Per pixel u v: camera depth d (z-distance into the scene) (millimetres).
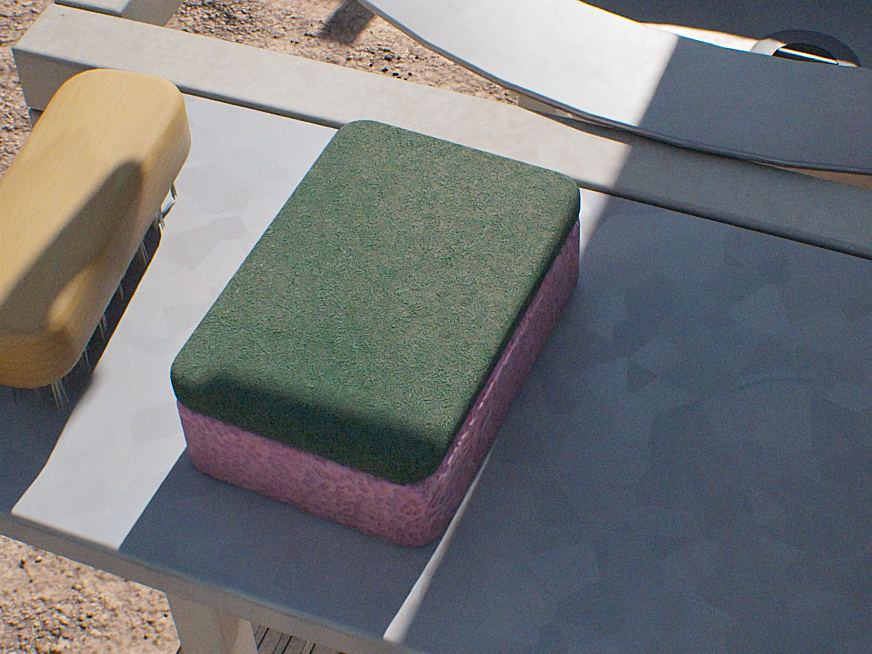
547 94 477
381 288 392
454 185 413
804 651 361
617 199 454
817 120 467
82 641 1345
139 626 1354
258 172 466
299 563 381
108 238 407
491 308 387
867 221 445
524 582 376
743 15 719
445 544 384
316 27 1845
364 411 368
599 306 429
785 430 401
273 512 391
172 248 448
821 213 448
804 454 396
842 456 395
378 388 372
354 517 381
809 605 369
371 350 380
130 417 411
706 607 370
